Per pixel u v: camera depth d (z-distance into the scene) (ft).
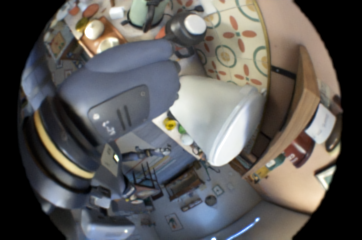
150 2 0.379
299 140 0.273
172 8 0.819
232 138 0.706
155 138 5.810
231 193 6.176
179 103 1.237
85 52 1.871
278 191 1.456
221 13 0.514
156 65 0.185
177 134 2.352
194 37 0.613
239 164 4.194
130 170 6.229
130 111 0.176
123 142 4.869
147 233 4.809
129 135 4.856
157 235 5.189
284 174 1.055
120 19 0.671
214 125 0.724
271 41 0.372
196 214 6.202
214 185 7.570
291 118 0.194
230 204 5.477
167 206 7.991
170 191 9.229
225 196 6.276
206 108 0.831
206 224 4.984
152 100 0.215
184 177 8.781
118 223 0.365
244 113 0.603
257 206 3.594
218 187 7.085
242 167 4.021
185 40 0.640
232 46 0.838
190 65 1.619
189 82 1.235
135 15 0.587
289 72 0.393
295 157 0.284
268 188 2.282
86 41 0.577
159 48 0.165
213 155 0.753
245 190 5.614
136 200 3.977
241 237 1.355
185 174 8.946
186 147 2.800
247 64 0.862
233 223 3.787
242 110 0.583
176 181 8.884
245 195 5.293
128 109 0.168
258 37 0.455
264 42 0.442
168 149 1.776
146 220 6.678
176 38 0.637
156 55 0.170
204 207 6.438
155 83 0.195
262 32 0.370
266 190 2.603
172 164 8.170
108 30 0.686
